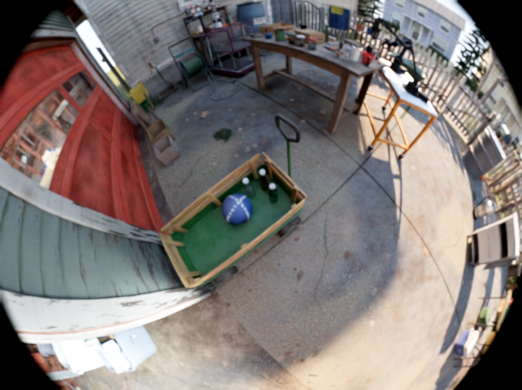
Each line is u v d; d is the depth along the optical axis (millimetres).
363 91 1253
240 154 1571
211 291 1125
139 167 1581
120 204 898
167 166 1679
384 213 1141
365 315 853
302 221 1245
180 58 2222
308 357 792
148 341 886
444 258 792
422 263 874
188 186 1524
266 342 906
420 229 998
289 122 543
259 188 1150
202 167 1584
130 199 1085
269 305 1034
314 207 1271
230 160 1561
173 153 1616
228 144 1646
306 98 1787
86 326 152
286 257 1159
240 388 697
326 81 1919
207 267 989
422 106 663
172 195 1517
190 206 910
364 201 1216
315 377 677
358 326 827
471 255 604
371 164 1330
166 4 1047
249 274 1148
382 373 490
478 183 842
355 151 1408
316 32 921
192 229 1106
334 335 841
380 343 687
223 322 1011
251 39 1215
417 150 1296
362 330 801
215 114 1886
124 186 1089
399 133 1419
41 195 193
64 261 224
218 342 936
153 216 1289
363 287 956
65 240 269
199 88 2244
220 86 2177
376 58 837
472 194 854
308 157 1452
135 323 369
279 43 1057
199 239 1071
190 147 1725
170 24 1476
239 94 1993
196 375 774
